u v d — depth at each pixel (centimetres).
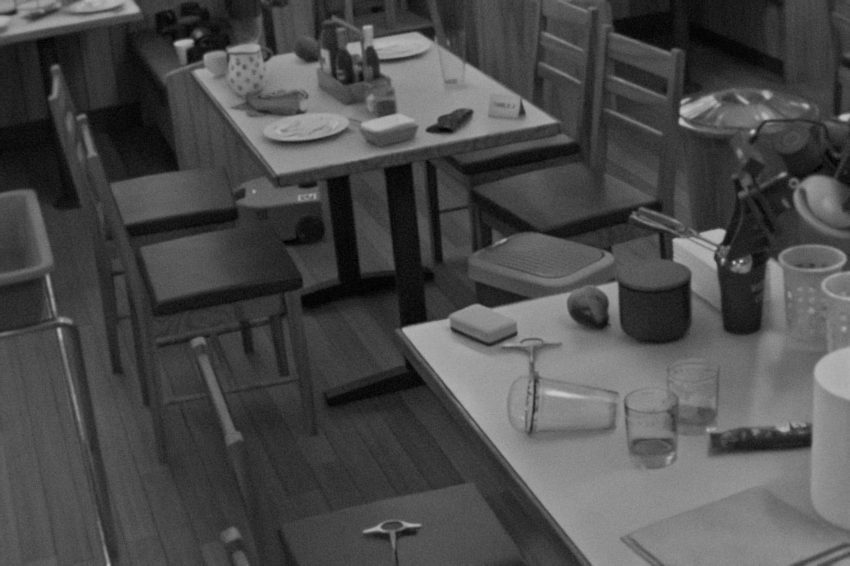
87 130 392.6
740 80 680.9
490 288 384.7
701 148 466.1
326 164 373.8
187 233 442.5
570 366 259.4
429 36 675.1
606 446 232.9
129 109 695.7
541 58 498.3
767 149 458.4
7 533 372.1
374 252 525.4
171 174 474.5
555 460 230.4
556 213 412.0
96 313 497.9
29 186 632.5
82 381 308.0
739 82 678.1
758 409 239.0
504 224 426.4
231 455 224.1
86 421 318.1
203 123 590.8
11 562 359.3
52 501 385.2
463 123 395.0
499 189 434.4
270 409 422.9
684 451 229.2
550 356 263.7
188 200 449.9
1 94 675.0
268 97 432.4
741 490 217.2
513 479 227.1
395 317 473.2
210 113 590.2
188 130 589.8
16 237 328.3
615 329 271.4
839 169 222.8
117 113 694.5
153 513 375.7
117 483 391.3
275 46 539.6
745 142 236.1
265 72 436.7
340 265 486.3
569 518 214.9
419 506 278.4
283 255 402.7
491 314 274.9
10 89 675.6
